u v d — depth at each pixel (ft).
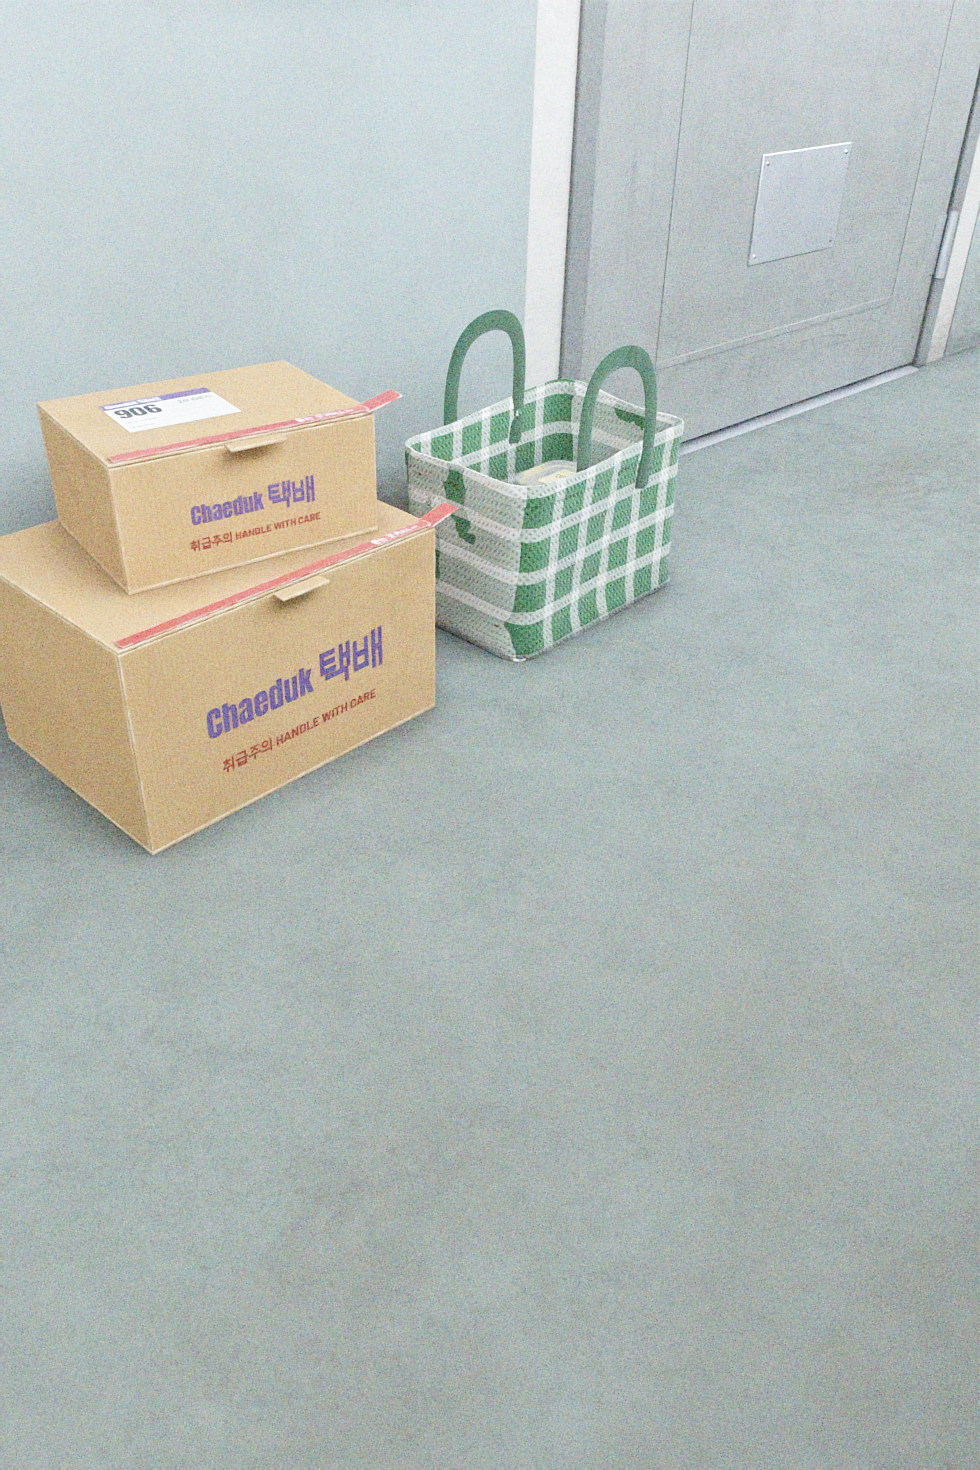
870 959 3.103
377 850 3.412
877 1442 2.111
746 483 5.744
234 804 3.522
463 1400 2.151
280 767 3.602
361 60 3.934
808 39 5.389
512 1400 2.154
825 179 5.907
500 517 4.030
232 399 3.457
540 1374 2.194
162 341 3.888
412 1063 2.781
